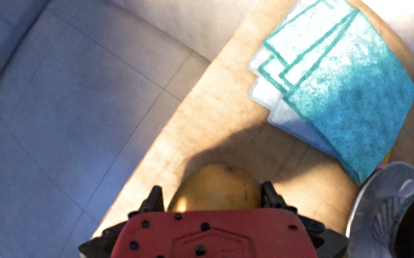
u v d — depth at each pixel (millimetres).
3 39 796
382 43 231
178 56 990
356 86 226
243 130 250
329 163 250
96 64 976
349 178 250
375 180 245
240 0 500
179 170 244
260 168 247
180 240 112
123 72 977
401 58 267
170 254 103
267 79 247
